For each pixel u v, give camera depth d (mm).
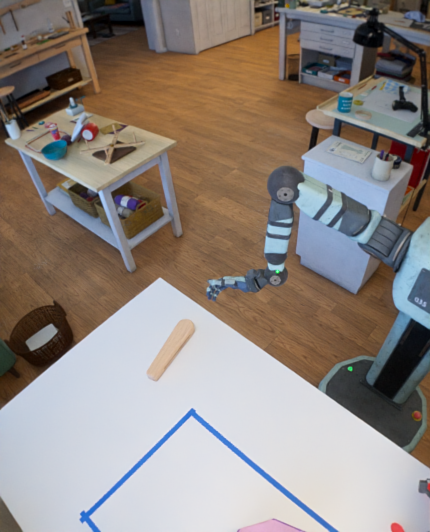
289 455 956
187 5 4767
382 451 938
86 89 4866
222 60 5104
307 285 2339
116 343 1206
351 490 888
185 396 1080
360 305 2218
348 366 1716
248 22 5764
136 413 1058
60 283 2523
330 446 960
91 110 4328
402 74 3515
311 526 847
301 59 4083
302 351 2065
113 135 2237
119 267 2562
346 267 2166
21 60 3677
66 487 942
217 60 5120
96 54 6078
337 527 839
